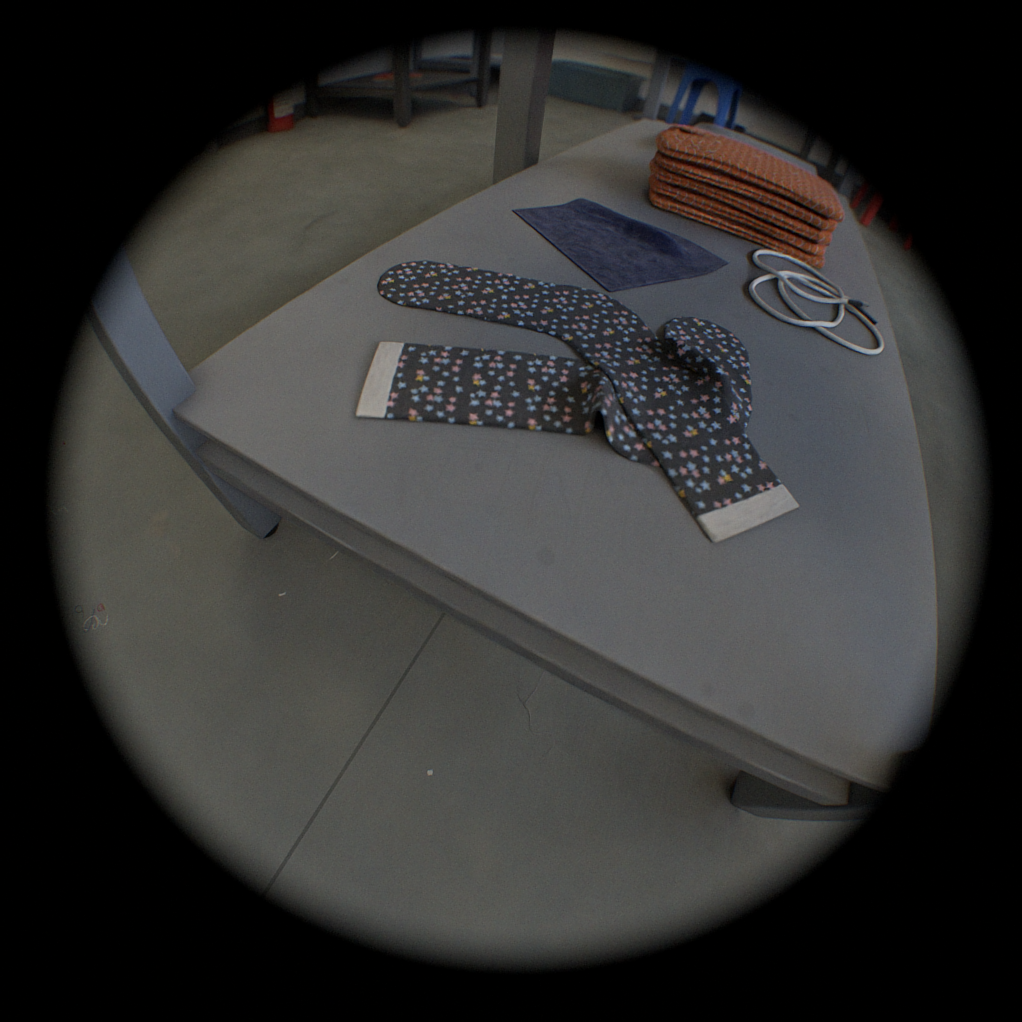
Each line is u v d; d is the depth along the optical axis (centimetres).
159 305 77.3
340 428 32.8
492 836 37.6
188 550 49.9
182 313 76.1
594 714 45.0
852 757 22.7
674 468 33.5
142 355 27.7
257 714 41.0
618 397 36.8
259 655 44.3
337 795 37.9
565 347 41.6
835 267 65.4
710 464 34.3
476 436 33.9
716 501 32.4
